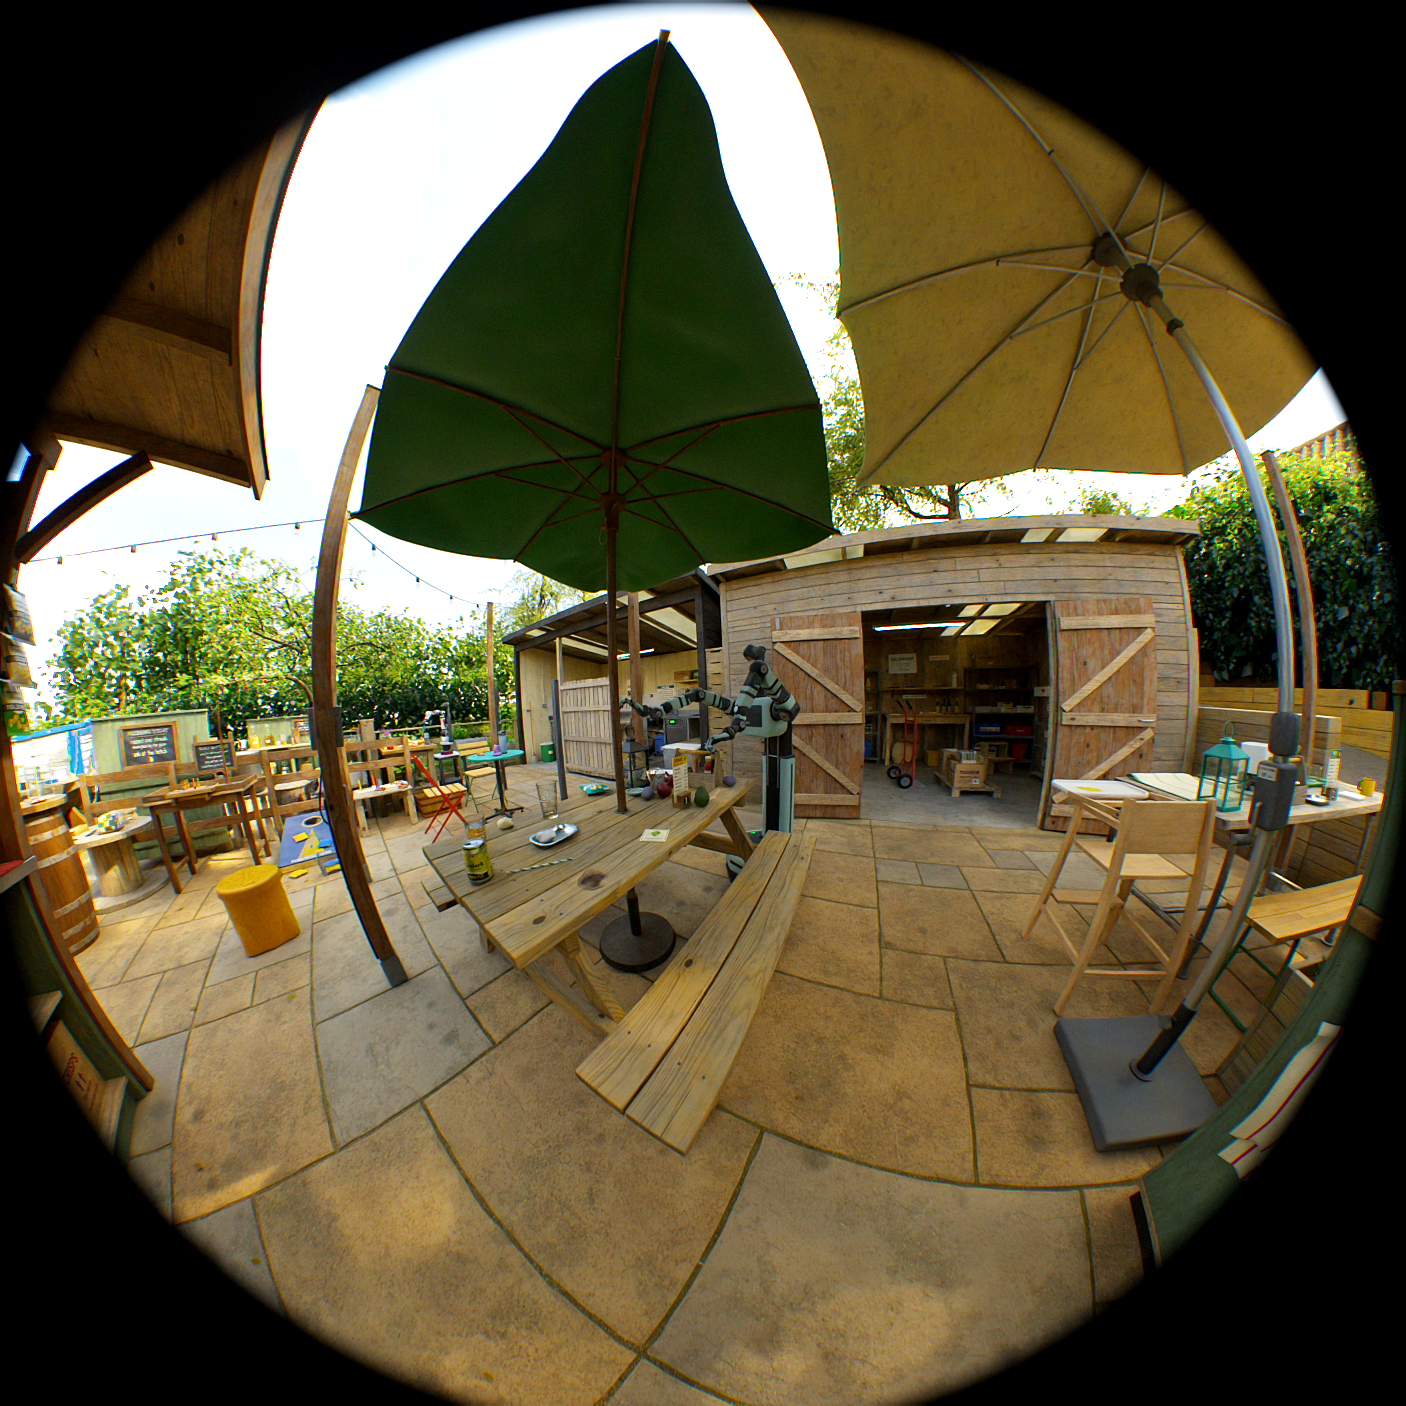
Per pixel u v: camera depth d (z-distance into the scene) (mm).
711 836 1624
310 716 693
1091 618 1270
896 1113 411
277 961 604
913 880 1502
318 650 676
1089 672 1341
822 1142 389
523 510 1180
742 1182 321
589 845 891
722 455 954
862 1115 435
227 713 2854
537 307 330
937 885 1402
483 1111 435
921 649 4368
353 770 2258
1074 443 552
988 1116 296
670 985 639
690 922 1406
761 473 1002
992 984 700
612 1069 409
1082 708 1401
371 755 2474
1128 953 474
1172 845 337
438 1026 669
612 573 1108
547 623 4419
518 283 256
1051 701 1619
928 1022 659
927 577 2040
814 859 1939
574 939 560
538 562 1599
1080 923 751
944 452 891
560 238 193
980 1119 299
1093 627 1269
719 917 910
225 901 518
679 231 209
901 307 383
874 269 291
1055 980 579
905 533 1921
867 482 1238
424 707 7215
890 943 1077
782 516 1355
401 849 1945
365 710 5781
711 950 762
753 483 1100
